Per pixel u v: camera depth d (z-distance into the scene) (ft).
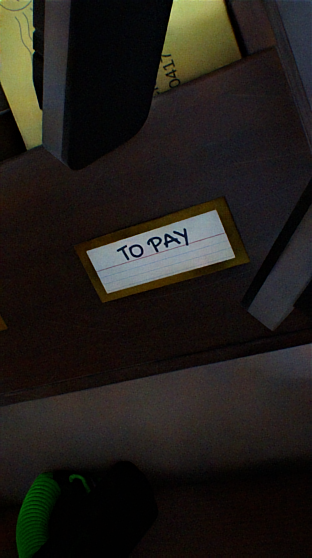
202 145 0.714
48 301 0.889
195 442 1.193
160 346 0.870
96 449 1.281
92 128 0.329
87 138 0.332
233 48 0.753
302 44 0.806
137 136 0.731
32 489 1.235
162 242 0.785
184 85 0.690
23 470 1.381
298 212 0.237
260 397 1.097
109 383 0.931
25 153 0.787
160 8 0.303
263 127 0.685
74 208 0.803
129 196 0.772
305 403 1.076
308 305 0.284
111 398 1.201
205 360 0.859
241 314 0.807
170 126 0.714
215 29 0.754
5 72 0.873
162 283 0.815
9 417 1.311
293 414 1.094
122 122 0.351
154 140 0.728
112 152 0.750
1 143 0.871
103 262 0.824
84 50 0.277
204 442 1.186
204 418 1.158
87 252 0.824
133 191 0.767
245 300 0.294
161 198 0.761
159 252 0.793
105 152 0.359
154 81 0.349
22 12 0.838
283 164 0.698
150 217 0.778
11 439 1.343
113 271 0.827
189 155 0.724
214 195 0.739
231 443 1.168
